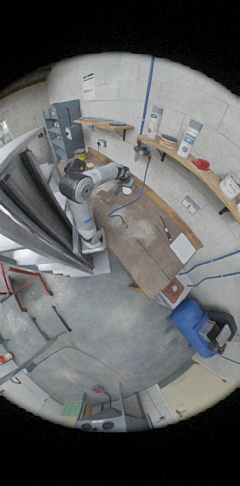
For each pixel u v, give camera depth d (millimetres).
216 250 717
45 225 347
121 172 460
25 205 231
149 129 429
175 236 942
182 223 902
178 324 999
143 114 433
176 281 1153
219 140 249
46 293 1362
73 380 866
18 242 251
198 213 726
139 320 1416
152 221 984
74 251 630
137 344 1261
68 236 677
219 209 538
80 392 710
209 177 384
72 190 283
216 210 564
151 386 822
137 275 816
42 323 1294
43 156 2332
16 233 220
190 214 806
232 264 593
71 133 978
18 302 1250
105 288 1580
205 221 702
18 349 956
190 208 732
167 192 886
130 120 586
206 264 895
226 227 545
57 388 667
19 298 1394
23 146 186
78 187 282
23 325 1213
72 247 629
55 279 1583
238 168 261
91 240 610
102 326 1369
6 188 157
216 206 549
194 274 1141
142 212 1017
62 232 577
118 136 835
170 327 1356
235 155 228
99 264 1562
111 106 542
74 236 663
